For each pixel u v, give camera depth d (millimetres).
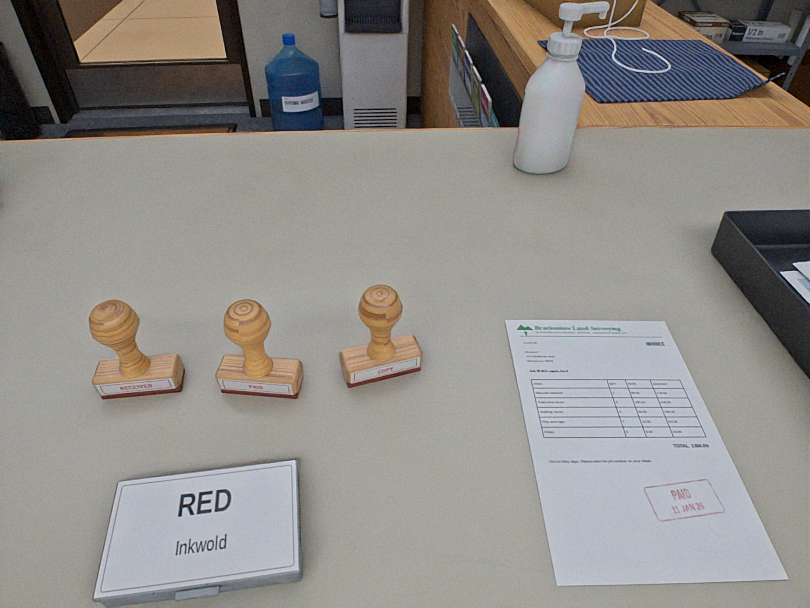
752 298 477
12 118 2621
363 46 2409
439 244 538
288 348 434
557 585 304
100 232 544
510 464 361
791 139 731
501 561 314
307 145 686
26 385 401
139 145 681
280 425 380
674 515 335
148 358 393
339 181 622
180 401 394
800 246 541
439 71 2213
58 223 555
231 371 387
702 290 494
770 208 600
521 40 1010
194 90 2962
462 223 565
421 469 357
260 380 384
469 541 323
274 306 469
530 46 986
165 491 324
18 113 2627
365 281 495
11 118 2618
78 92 2913
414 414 389
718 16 2494
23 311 459
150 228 550
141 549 298
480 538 324
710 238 554
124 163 647
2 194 595
